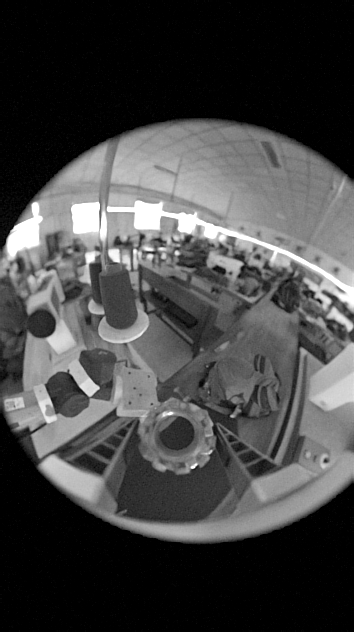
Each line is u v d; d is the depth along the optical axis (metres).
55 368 0.295
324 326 1.225
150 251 3.310
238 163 1.619
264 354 0.610
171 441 0.270
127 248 2.555
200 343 0.986
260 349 0.633
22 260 0.837
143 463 0.203
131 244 2.467
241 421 0.348
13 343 0.299
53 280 0.319
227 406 0.369
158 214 6.463
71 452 0.141
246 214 7.084
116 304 0.160
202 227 9.814
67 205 2.156
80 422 0.220
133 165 1.771
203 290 1.727
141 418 0.064
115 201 3.884
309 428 0.293
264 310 1.016
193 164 2.023
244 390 0.283
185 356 1.399
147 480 0.169
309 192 1.595
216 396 0.366
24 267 0.902
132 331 0.201
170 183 3.721
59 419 0.190
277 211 4.320
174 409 0.071
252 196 3.719
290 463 0.204
